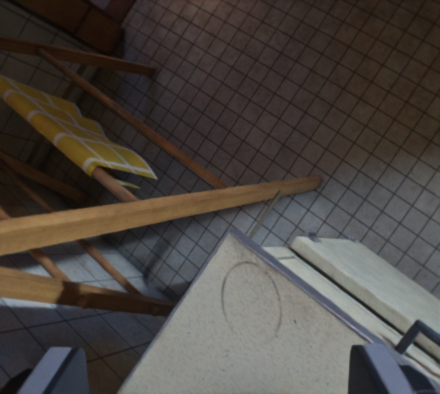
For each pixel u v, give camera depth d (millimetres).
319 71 1245
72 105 928
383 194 1155
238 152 1314
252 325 422
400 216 1134
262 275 423
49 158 1579
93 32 1412
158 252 1383
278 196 1000
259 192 908
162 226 1385
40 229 480
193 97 1385
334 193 1202
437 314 724
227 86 1345
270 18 1313
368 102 1188
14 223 461
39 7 1226
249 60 1326
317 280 534
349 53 1218
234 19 1357
